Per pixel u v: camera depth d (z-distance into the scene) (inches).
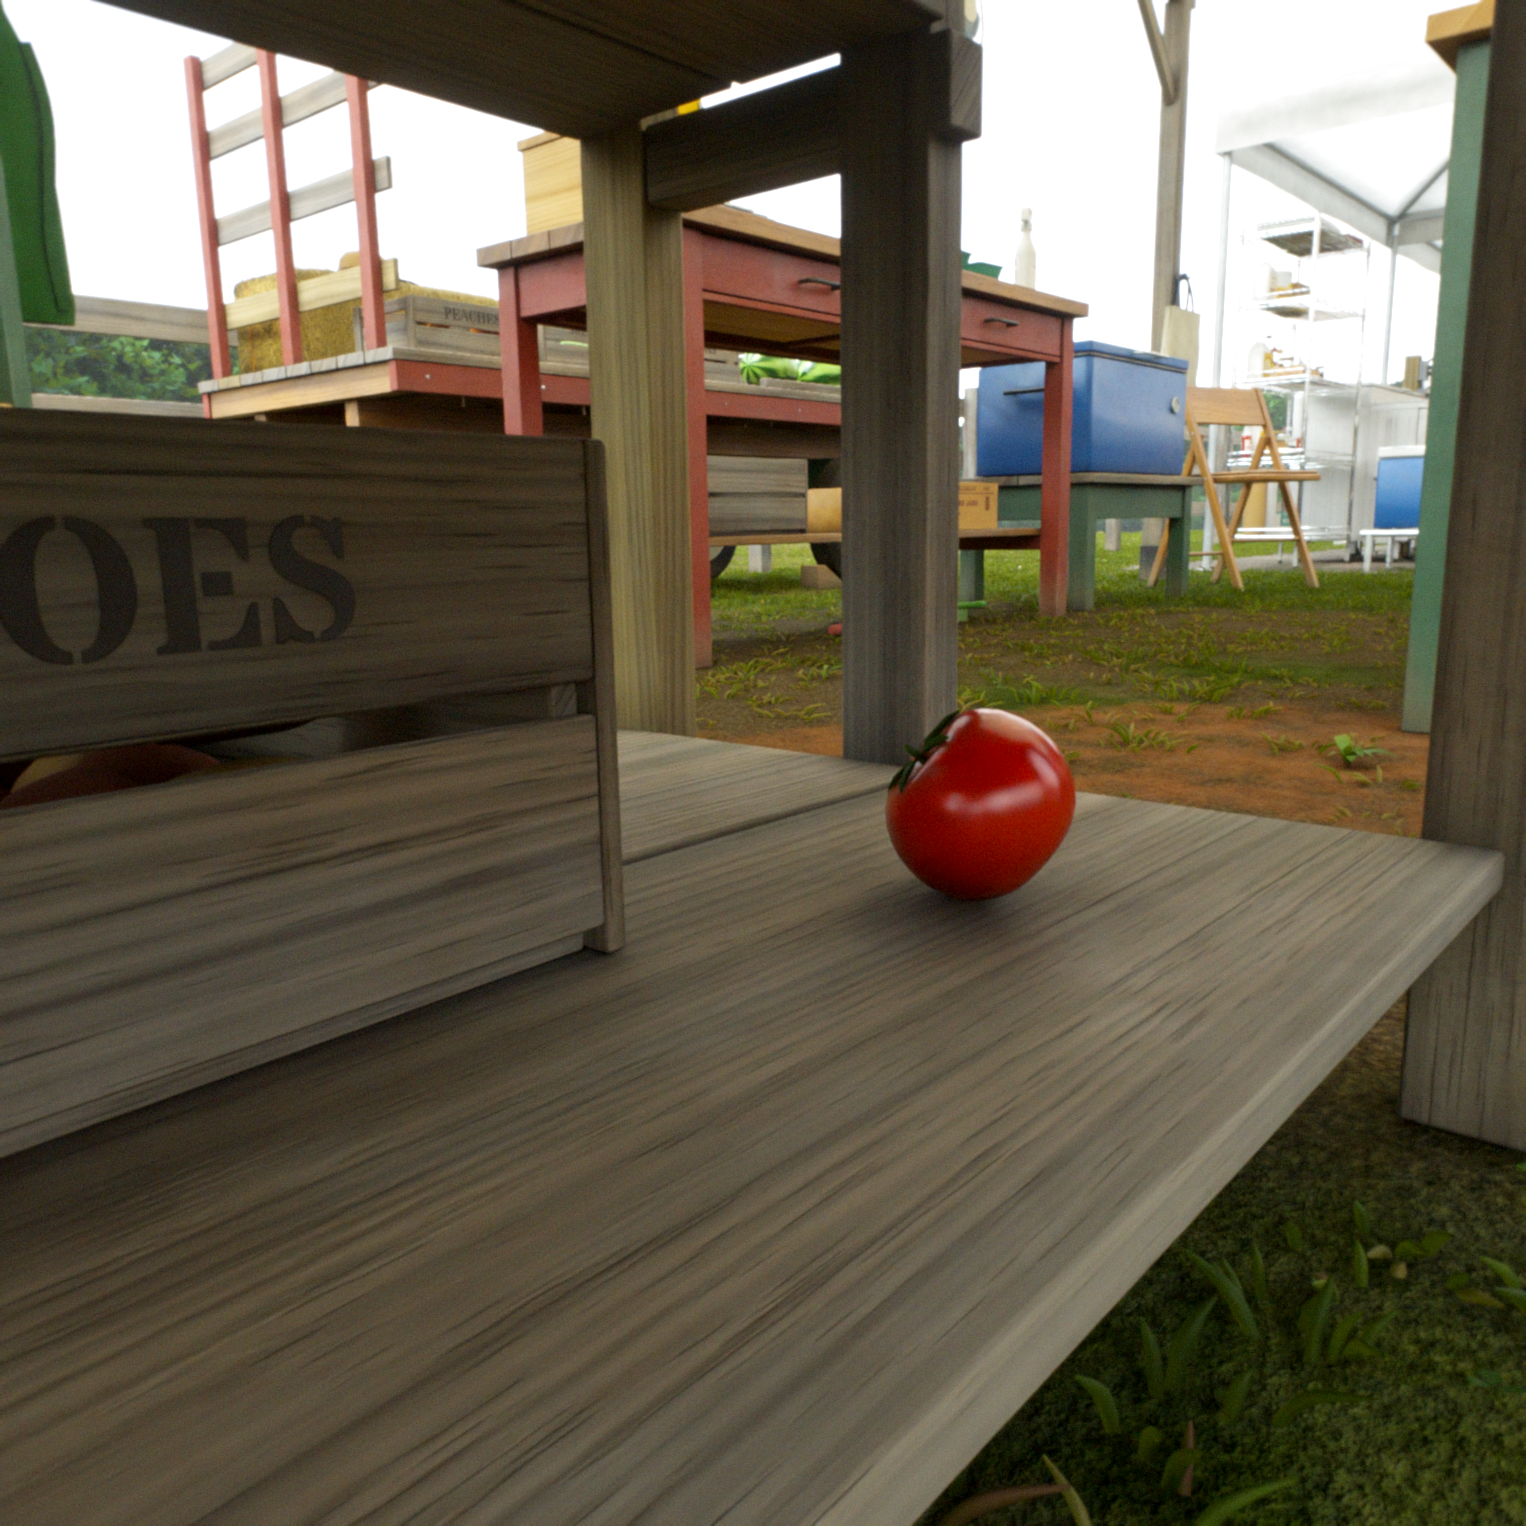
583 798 15.69
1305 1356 16.43
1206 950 16.34
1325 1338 16.88
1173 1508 14.04
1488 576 20.59
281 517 12.19
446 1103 12.37
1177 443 167.88
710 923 17.82
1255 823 23.05
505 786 14.70
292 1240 10.03
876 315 27.67
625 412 33.39
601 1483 7.42
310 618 12.54
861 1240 9.88
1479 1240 19.09
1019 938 16.94
